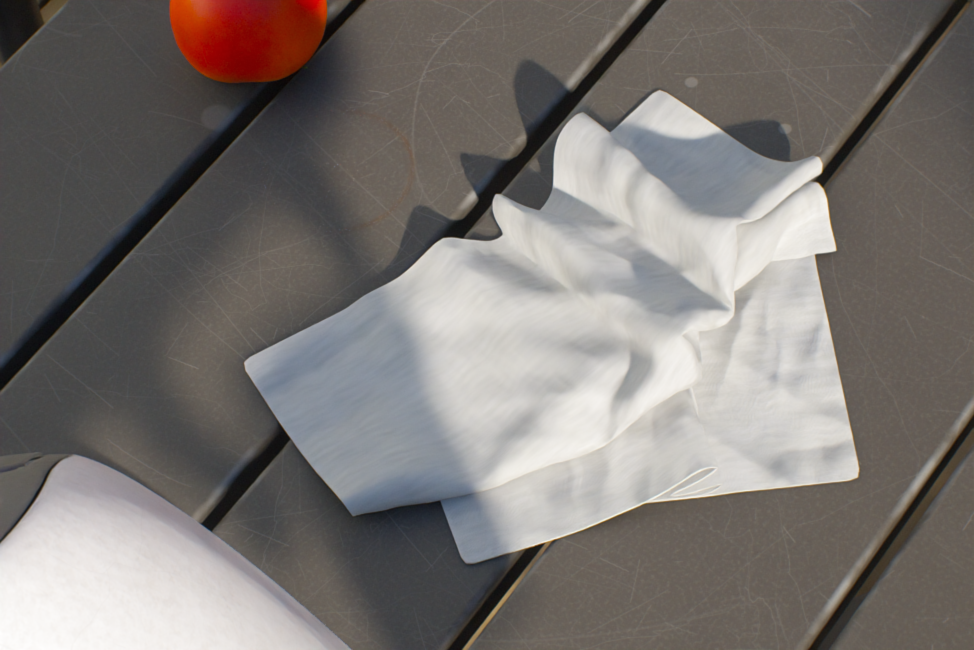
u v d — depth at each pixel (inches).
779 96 37.33
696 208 34.61
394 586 33.31
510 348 34.49
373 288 35.87
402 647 32.83
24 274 36.32
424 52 38.13
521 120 37.34
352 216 36.57
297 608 14.29
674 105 37.27
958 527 33.34
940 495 33.63
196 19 36.74
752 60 37.72
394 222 36.47
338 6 38.79
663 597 33.02
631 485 33.73
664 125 37.09
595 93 37.54
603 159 35.48
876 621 32.67
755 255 34.87
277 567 33.55
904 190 36.30
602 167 35.46
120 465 34.53
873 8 38.13
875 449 34.04
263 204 36.77
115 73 38.23
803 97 37.30
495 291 34.94
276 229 36.51
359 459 34.03
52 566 12.93
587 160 35.67
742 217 34.43
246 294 35.93
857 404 34.43
